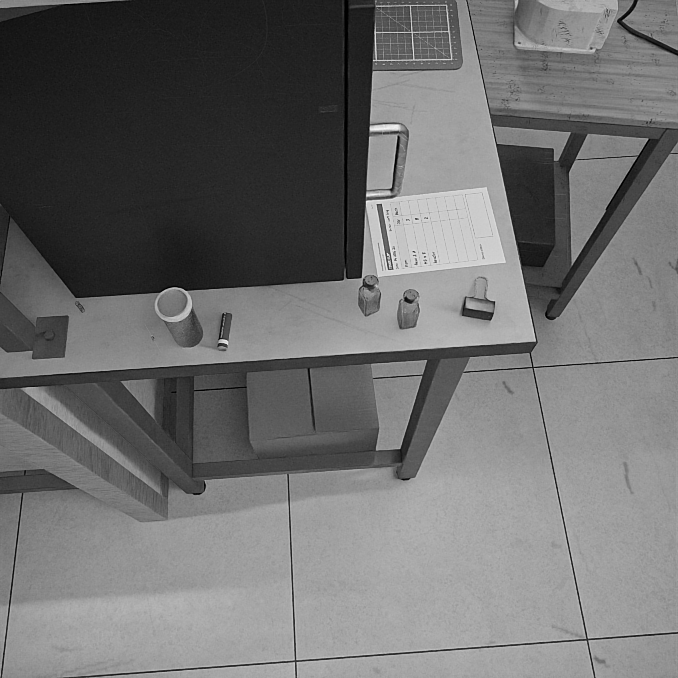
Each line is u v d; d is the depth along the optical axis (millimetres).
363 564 1456
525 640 1391
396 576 1445
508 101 1051
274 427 1346
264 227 647
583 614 1410
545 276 1561
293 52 456
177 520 1499
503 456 1545
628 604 1416
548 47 1087
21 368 733
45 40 434
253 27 435
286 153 551
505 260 778
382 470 1536
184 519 1499
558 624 1403
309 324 749
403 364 1639
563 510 1495
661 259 1744
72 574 1456
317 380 1375
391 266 776
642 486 1513
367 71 476
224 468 1382
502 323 746
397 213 805
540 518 1489
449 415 1586
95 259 680
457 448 1554
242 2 418
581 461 1538
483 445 1556
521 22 1089
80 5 412
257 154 549
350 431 1353
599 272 1732
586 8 1025
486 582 1437
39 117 495
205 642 1399
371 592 1433
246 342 742
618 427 1568
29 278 778
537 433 1566
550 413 1584
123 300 765
